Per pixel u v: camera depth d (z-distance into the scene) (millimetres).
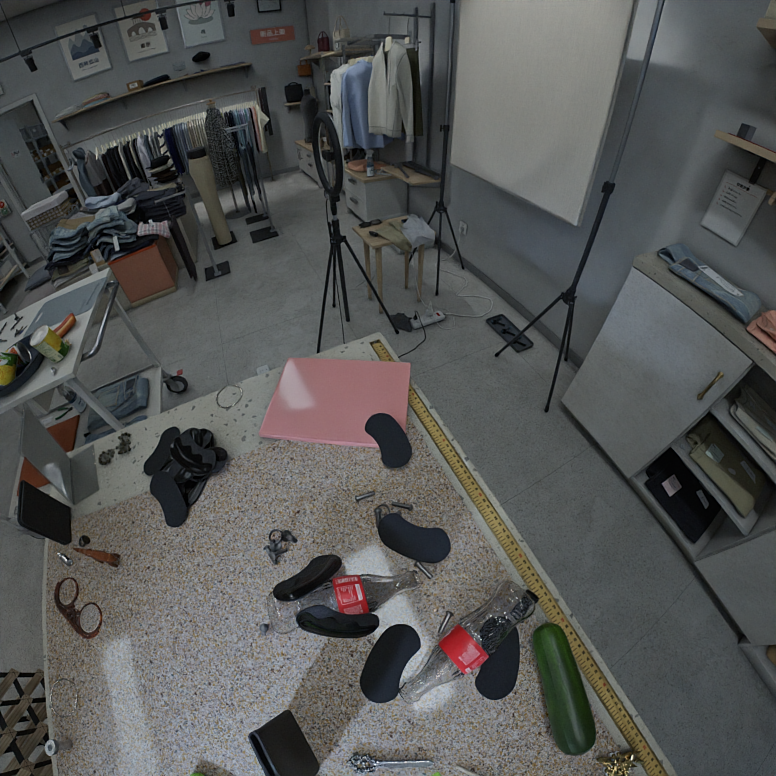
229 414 535
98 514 405
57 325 879
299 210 3362
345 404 531
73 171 2964
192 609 336
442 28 1488
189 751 226
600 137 881
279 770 175
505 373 1779
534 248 1776
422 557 377
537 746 236
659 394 1007
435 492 445
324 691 286
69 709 226
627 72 841
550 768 218
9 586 944
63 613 301
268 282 2406
